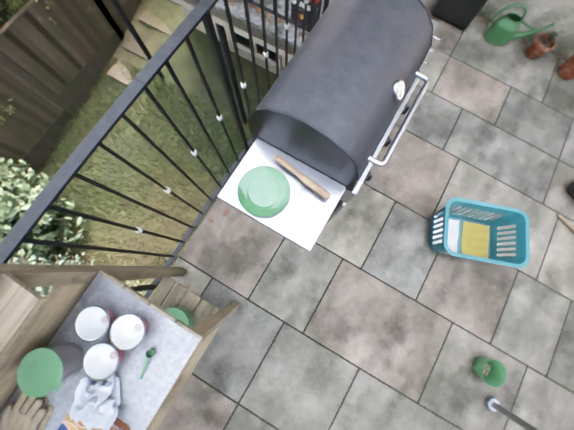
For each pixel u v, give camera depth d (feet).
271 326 5.504
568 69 6.700
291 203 3.076
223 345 5.406
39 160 14.770
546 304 5.718
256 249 5.829
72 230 14.187
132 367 2.733
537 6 6.498
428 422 5.191
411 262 5.847
